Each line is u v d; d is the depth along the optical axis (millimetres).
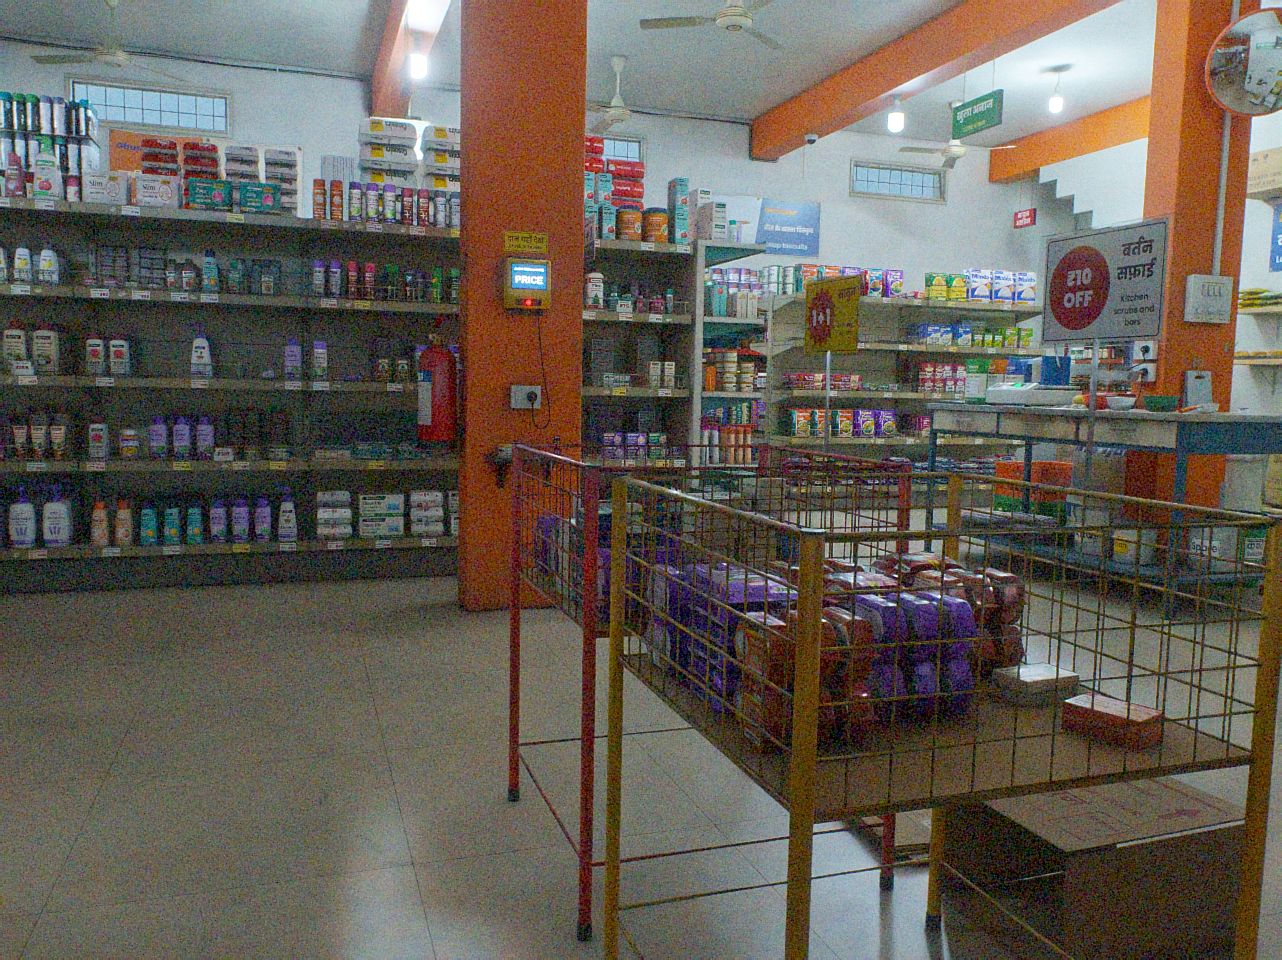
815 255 9546
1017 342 7784
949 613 1187
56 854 1858
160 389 4490
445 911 1689
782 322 7436
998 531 952
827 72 7784
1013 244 10265
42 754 2342
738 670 1163
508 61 3730
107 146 7557
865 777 1009
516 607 2096
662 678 1262
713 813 2099
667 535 1231
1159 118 4889
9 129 4414
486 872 1826
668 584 1323
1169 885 1572
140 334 4443
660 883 1799
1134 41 6953
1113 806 1657
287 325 4636
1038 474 5751
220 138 7801
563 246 3864
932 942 1627
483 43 3695
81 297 3976
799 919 911
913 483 7683
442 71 7972
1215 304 4890
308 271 4632
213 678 2957
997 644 1374
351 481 4796
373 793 2162
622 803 2139
